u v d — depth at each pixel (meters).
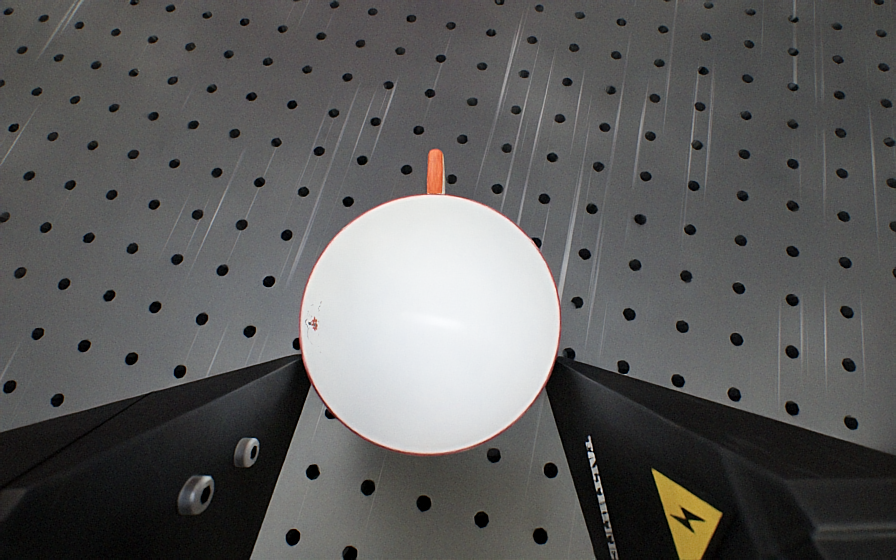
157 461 0.057
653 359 0.173
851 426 0.166
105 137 0.209
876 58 0.216
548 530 0.155
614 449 0.083
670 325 0.177
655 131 0.205
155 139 0.208
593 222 0.191
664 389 0.086
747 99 0.210
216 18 0.231
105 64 0.223
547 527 0.155
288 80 0.218
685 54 0.219
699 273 0.183
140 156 0.206
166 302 0.183
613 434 0.084
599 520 0.090
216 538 0.073
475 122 0.208
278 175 0.201
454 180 0.206
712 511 0.054
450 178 0.204
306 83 0.217
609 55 0.219
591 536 0.094
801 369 0.171
